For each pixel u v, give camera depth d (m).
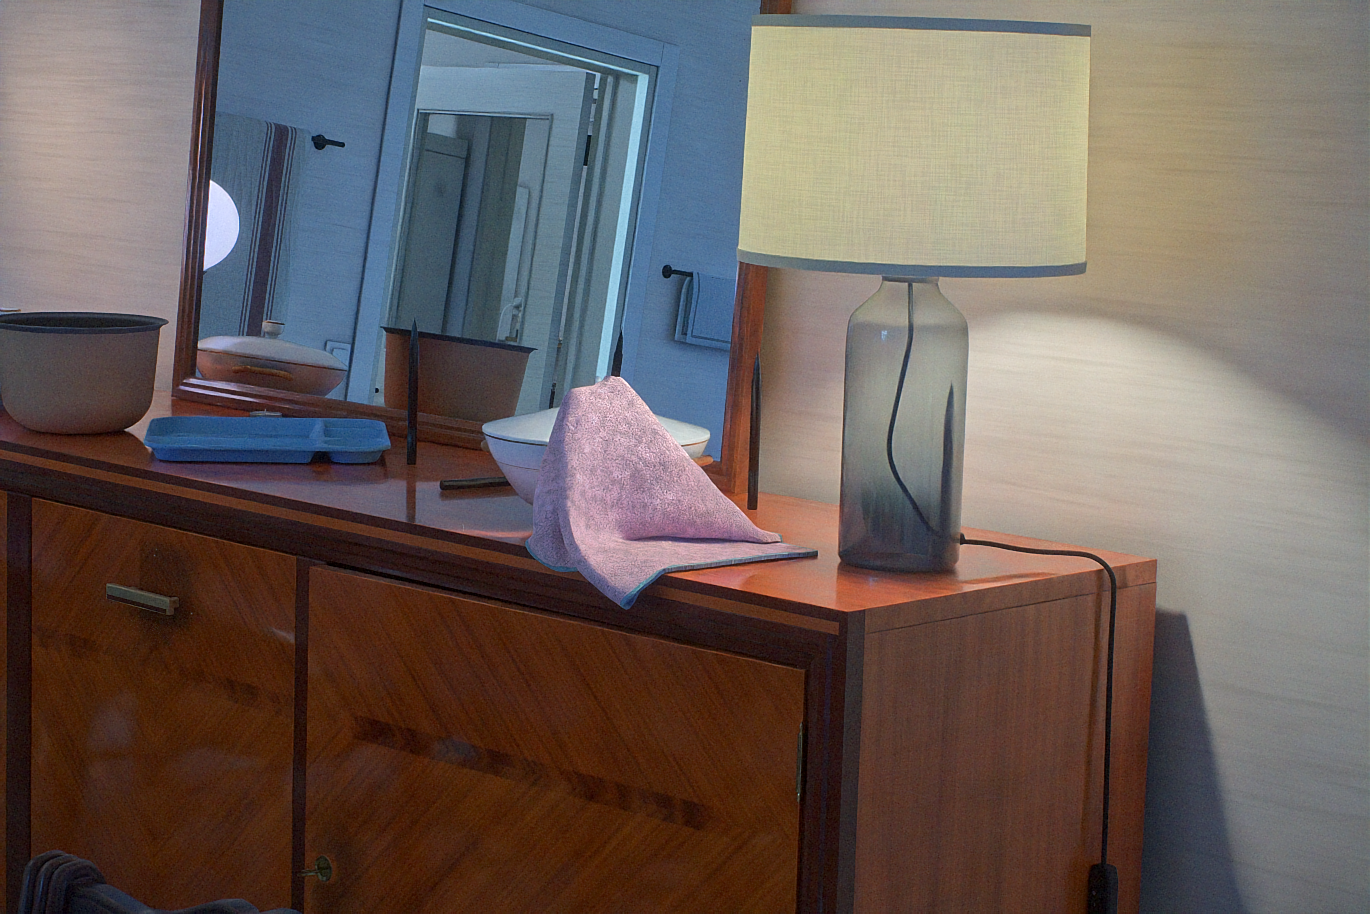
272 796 3.000
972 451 2.902
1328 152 2.592
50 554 3.258
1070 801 2.659
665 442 2.649
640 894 2.614
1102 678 2.674
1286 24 2.613
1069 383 2.811
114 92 3.891
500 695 2.718
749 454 2.933
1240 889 2.713
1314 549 2.631
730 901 2.541
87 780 3.238
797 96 2.493
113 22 3.882
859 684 2.421
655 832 2.596
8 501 3.308
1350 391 2.594
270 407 3.584
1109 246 2.767
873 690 2.436
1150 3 2.715
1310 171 2.607
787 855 2.492
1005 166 2.465
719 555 2.609
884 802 2.463
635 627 2.611
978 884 2.572
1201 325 2.700
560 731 2.668
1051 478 2.835
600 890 2.648
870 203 2.461
